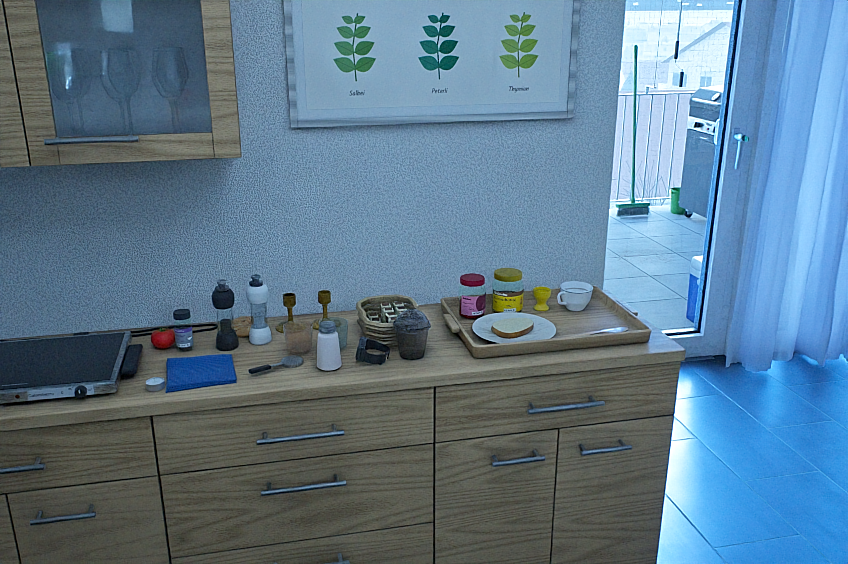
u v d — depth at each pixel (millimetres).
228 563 1852
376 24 1943
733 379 3562
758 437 3087
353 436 1812
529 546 2028
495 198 2176
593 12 2064
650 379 1937
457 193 2148
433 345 1952
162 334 1914
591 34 2082
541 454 1941
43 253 1968
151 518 1770
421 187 2121
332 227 2104
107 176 1940
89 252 1991
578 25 2047
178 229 2019
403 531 1928
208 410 1714
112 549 1775
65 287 2007
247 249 2075
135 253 2016
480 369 1823
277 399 1734
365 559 1932
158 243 2020
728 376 3591
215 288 1888
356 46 1950
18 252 1954
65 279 2000
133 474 1726
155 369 1830
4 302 1987
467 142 2107
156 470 1734
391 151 2071
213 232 2041
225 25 1606
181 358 1840
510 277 2072
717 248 3590
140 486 1739
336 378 1783
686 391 3454
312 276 2137
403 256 2174
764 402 3356
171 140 1657
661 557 2422
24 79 1560
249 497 1806
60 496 1706
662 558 2417
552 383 1880
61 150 1618
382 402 1799
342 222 2106
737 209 3564
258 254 2085
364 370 1821
